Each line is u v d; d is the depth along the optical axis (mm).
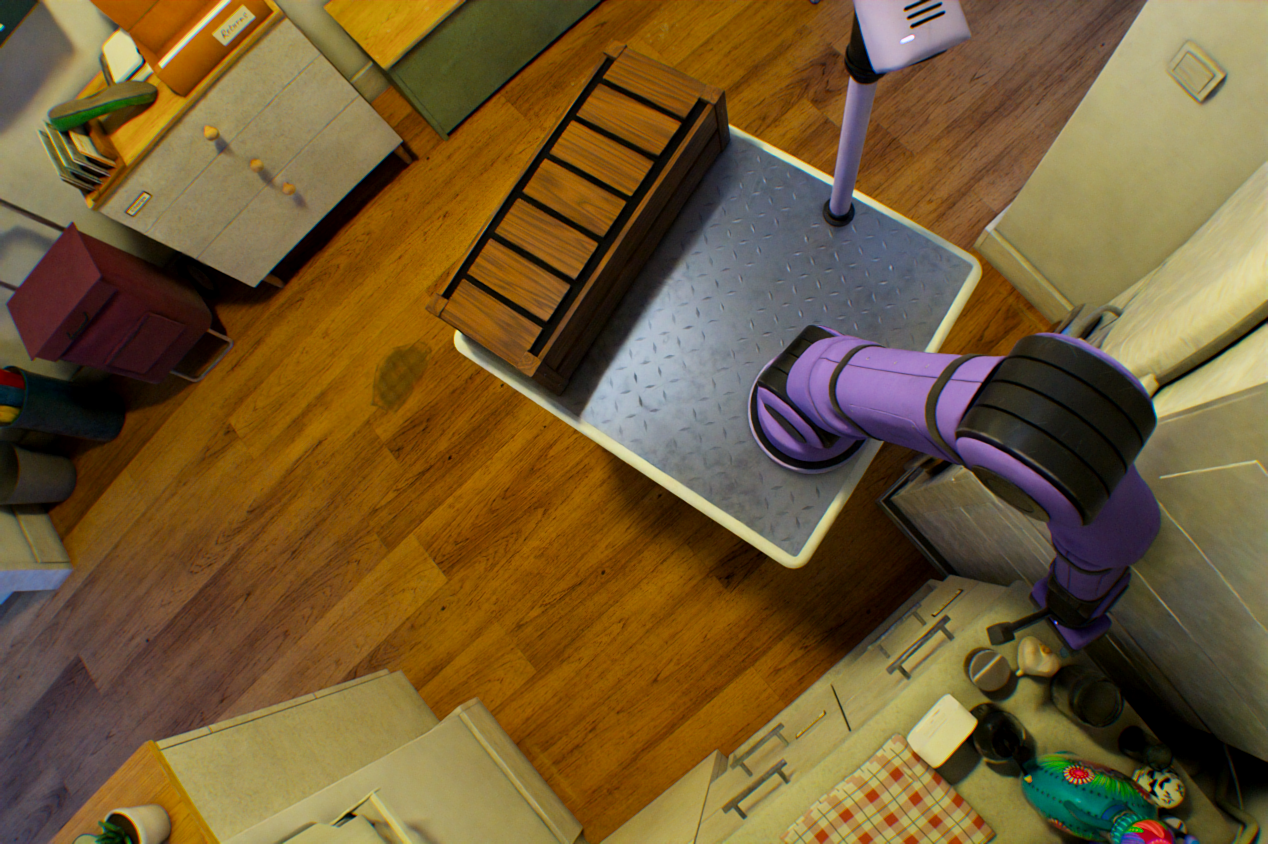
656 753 2014
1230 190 1105
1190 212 1233
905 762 1057
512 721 2096
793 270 1159
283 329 2407
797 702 1904
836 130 2164
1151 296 692
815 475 1112
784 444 1002
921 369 587
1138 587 823
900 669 1166
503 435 2216
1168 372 562
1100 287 1674
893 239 1138
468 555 2186
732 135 1208
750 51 2248
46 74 1579
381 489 2264
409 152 2413
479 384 2252
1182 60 990
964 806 1034
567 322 1061
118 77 1576
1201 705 899
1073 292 1796
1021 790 945
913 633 1409
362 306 2362
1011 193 2046
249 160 1869
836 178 1031
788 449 1015
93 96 1523
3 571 2151
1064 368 428
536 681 2100
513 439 2209
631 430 1170
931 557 1890
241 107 1720
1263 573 539
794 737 1425
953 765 1057
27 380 2062
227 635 2297
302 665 2235
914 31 597
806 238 1162
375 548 2241
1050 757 948
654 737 2021
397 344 2320
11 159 1671
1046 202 1619
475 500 2205
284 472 2334
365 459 2287
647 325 1189
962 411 499
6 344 2081
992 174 2063
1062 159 1456
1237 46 889
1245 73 911
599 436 1179
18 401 2033
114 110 1539
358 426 2306
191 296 2216
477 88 2287
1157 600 795
